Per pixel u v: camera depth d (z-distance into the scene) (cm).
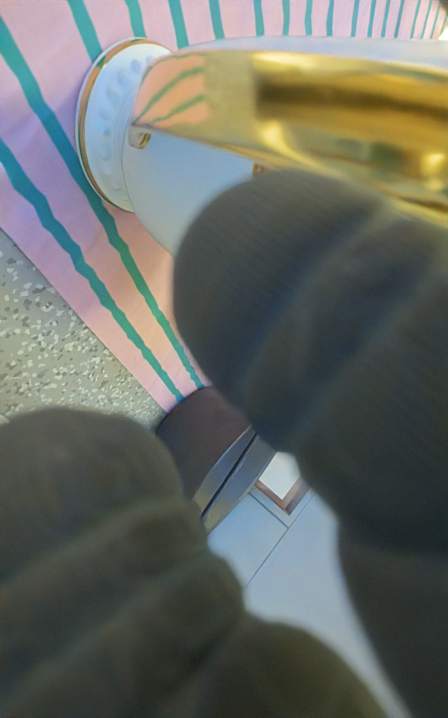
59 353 17.7
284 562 49.7
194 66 5.1
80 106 12.3
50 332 16.6
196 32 14.3
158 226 11.4
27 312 15.3
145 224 12.4
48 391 18.4
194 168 9.0
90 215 15.0
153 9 12.7
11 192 12.4
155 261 19.2
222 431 25.5
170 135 5.8
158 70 6.0
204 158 8.8
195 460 24.9
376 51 7.5
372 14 21.9
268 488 38.9
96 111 12.3
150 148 10.1
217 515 33.9
